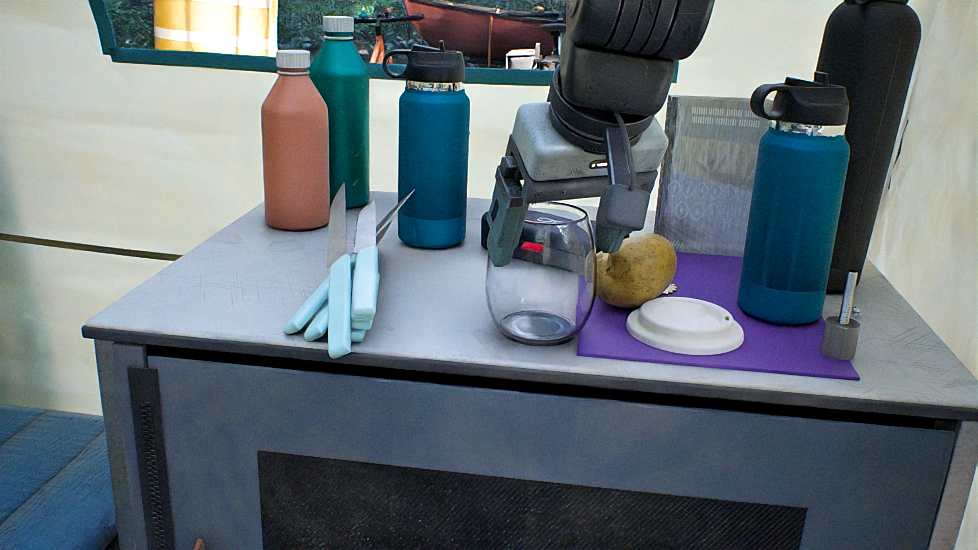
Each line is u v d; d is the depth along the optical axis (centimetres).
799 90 69.0
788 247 71.7
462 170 90.0
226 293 77.4
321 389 69.1
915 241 107.9
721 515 68.0
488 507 70.5
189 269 82.9
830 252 72.9
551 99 55.6
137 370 70.6
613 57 51.5
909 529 66.3
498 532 71.1
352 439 70.2
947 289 97.3
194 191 132.2
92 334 70.3
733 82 113.1
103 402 73.0
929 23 107.3
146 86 124.0
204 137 127.6
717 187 90.8
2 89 129.5
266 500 73.1
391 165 124.7
